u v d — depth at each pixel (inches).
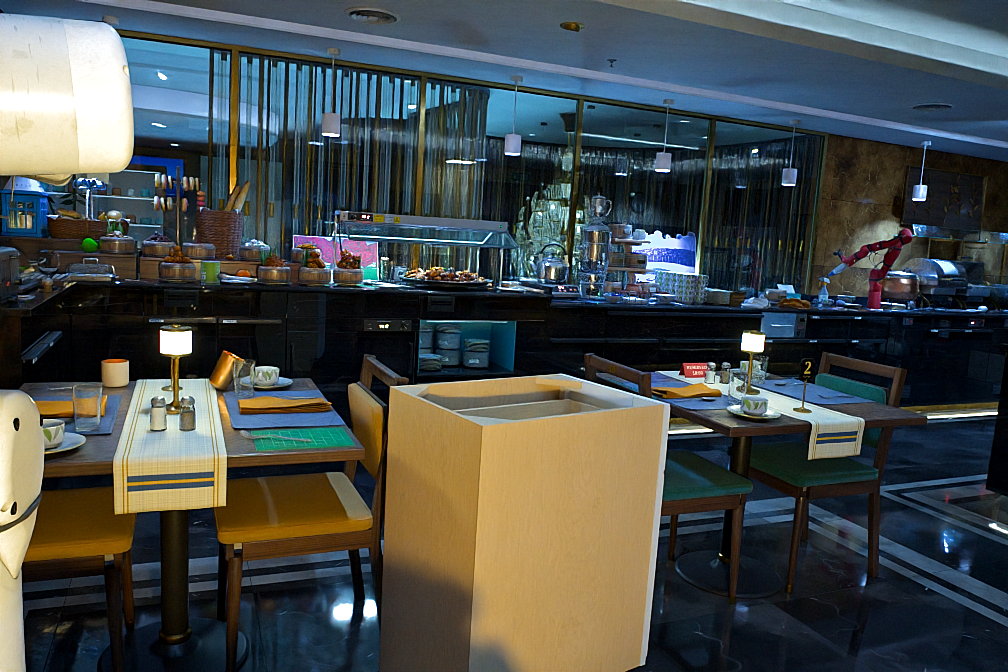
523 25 157.72
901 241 230.90
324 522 83.65
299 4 151.76
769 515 147.48
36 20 18.09
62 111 17.93
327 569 112.78
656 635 99.42
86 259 159.29
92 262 159.82
